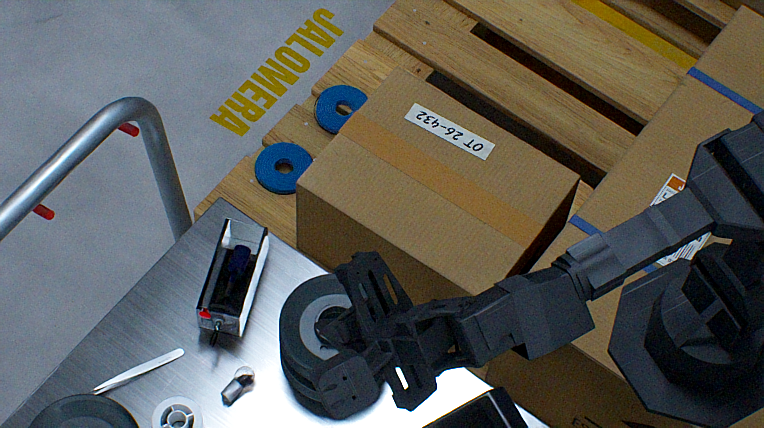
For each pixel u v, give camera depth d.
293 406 1.644
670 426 2.075
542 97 2.664
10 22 2.871
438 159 2.329
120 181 2.702
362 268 1.306
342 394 1.250
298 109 2.627
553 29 2.743
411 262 2.259
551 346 1.255
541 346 1.252
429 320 1.275
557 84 2.831
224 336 1.682
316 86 2.654
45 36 2.858
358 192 2.292
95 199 2.681
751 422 2.042
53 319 2.557
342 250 2.381
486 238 2.262
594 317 2.113
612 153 2.611
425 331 1.260
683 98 2.313
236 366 1.665
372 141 2.339
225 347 1.676
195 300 1.704
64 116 2.768
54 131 2.750
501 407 1.577
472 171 2.321
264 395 1.649
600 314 2.116
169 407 1.609
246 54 2.858
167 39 2.867
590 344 2.091
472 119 2.370
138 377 1.651
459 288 2.226
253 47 2.867
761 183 1.295
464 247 2.253
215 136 2.760
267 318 1.696
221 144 2.752
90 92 2.797
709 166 1.306
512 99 2.659
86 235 2.643
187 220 1.854
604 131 2.634
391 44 2.735
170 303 1.700
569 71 2.697
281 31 2.889
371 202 2.284
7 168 2.705
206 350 1.673
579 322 1.261
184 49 2.857
